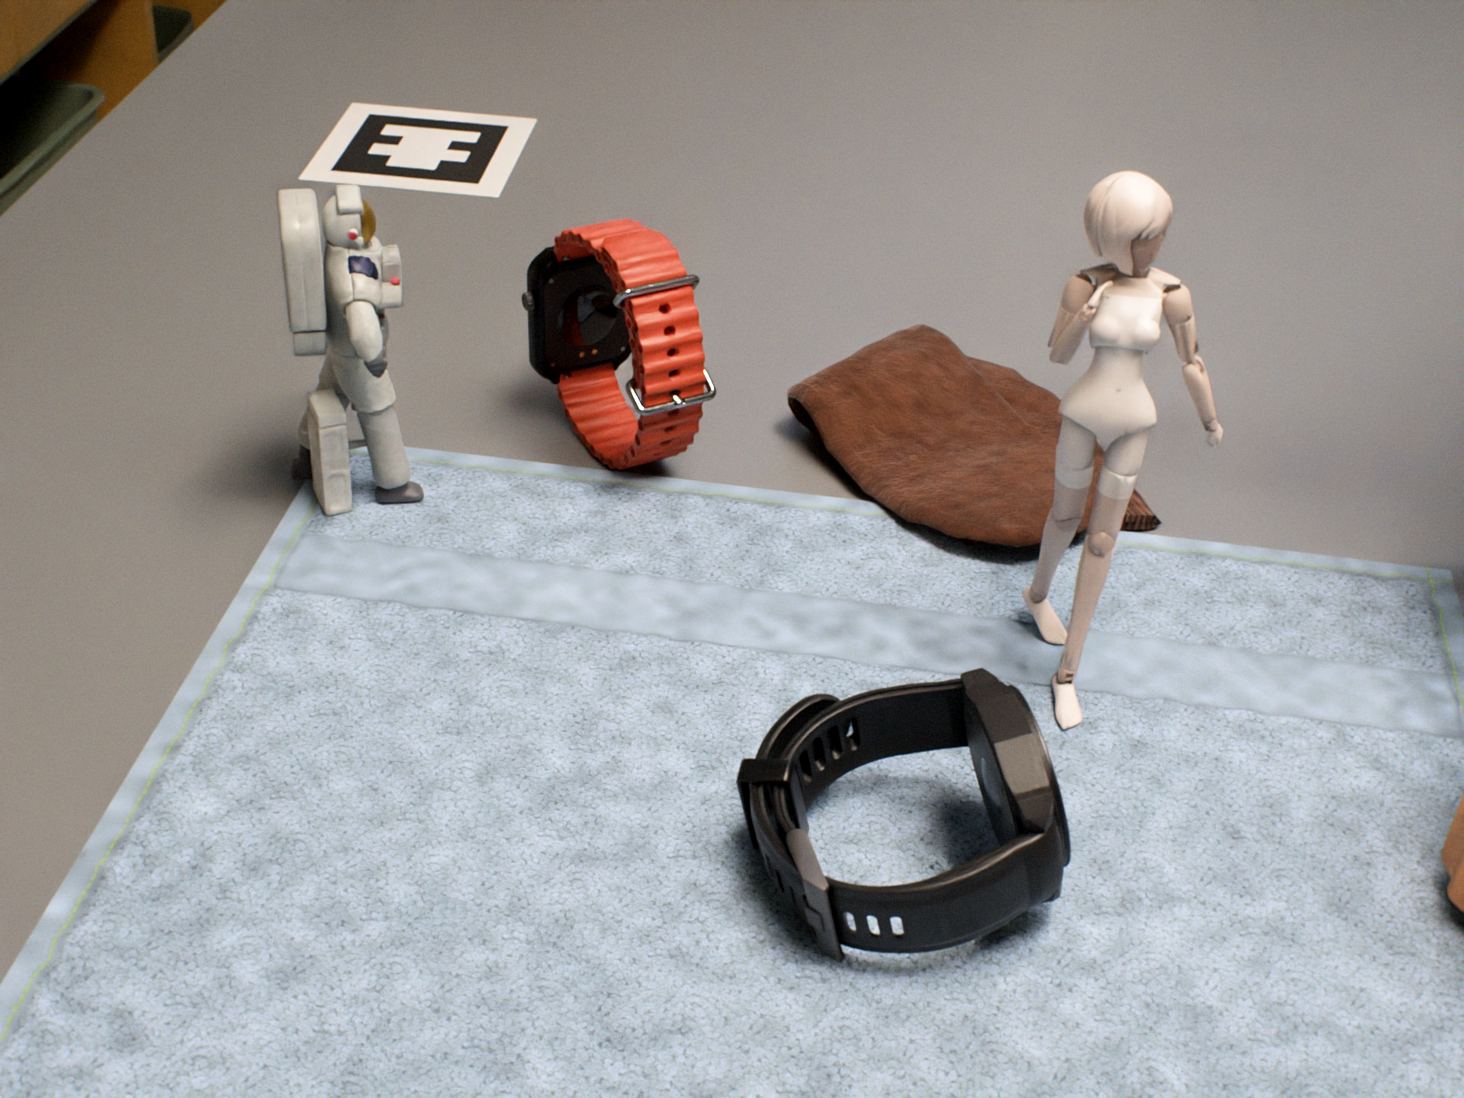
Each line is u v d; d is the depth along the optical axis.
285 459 0.674
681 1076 0.457
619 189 0.867
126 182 0.849
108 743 0.549
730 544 0.637
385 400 0.627
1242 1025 0.478
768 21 1.051
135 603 0.603
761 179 0.883
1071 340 0.517
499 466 0.669
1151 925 0.504
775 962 0.488
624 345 0.699
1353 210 0.885
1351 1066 0.469
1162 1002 0.483
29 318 0.747
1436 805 0.548
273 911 0.494
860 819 0.532
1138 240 0.504
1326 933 0.505
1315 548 0.658
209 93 0.934
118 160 0.868
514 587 0.612
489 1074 0.455
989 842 0.527
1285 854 0.529
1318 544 0.660
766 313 0.778
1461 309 0.809
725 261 0.814
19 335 0.736
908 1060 0.464
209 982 0.474
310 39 0.998
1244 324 0.789
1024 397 0.720
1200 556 0.644
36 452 0.670
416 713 0.560
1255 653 0.602
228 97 0.932
